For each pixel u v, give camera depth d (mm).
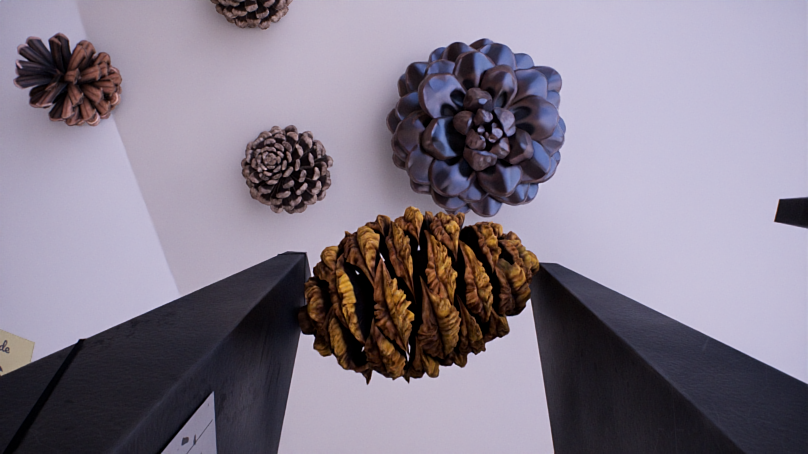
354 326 103
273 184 282
